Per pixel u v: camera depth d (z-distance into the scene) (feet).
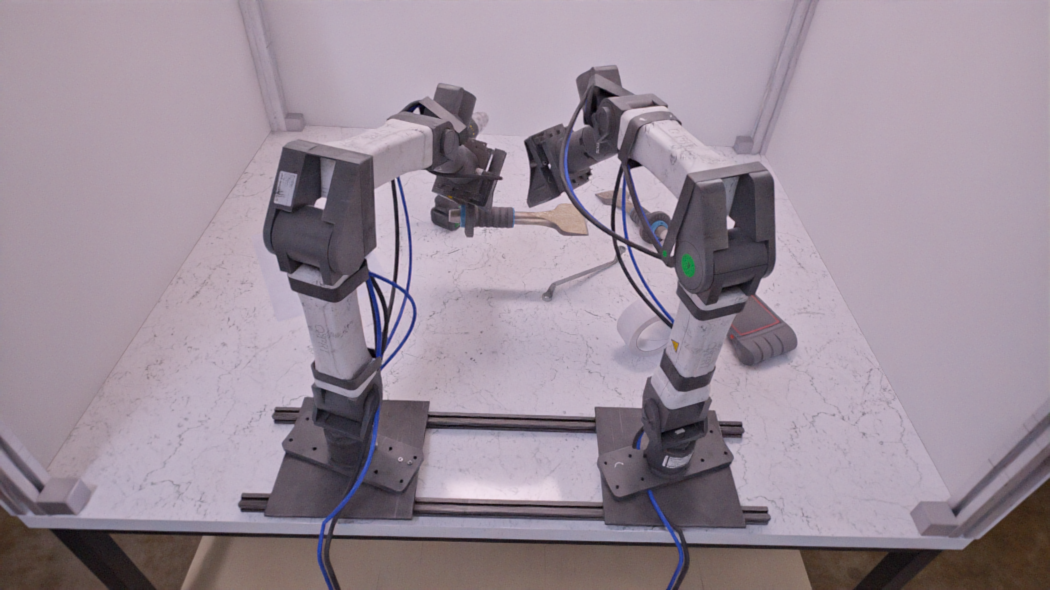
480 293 3.945
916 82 3.446
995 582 5.178
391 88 5.213
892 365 3.558
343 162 2.049
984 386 2.865
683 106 5.331
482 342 3.630
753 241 2.147
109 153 3.227
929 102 3.330
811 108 4.672
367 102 5.296
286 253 2.126
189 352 3.446
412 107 2.885
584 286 4.053
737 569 4.376
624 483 2.862
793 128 4.964
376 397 2.669
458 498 2.815
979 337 2.908
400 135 2.446
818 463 3.143
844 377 3.590
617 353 3.627
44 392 2.842
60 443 2.958
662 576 4.309
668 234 2.234
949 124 3.169
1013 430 2.691
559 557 4.367
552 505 2.819
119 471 2.889
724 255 2.103
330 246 2.051
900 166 3.559
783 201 4.962
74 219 2.990
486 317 3.787
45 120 2.782
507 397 3.341
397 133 2.461
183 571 4.866
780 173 5.174
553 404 3.324
